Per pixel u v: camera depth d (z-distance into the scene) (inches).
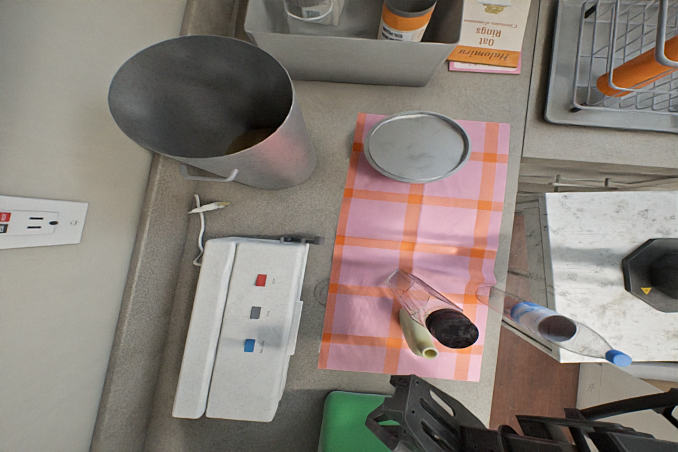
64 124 7.98
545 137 14.89
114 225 10.30
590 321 14.84
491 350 14.10
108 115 9.32
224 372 11.33
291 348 12.00
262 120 13.40
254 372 11.33
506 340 49.23
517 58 14.89
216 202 13.92
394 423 11.75
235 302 11.53
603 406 5.37
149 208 11.49
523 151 14.84
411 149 12.94
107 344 10.89
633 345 14.75
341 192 14.69
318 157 14.83
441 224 14.53
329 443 10.53
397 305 14.22
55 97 7.63
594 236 15.17
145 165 11.35
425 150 12.93
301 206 14.64
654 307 14.73
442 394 6.82
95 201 9.36
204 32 13.16
